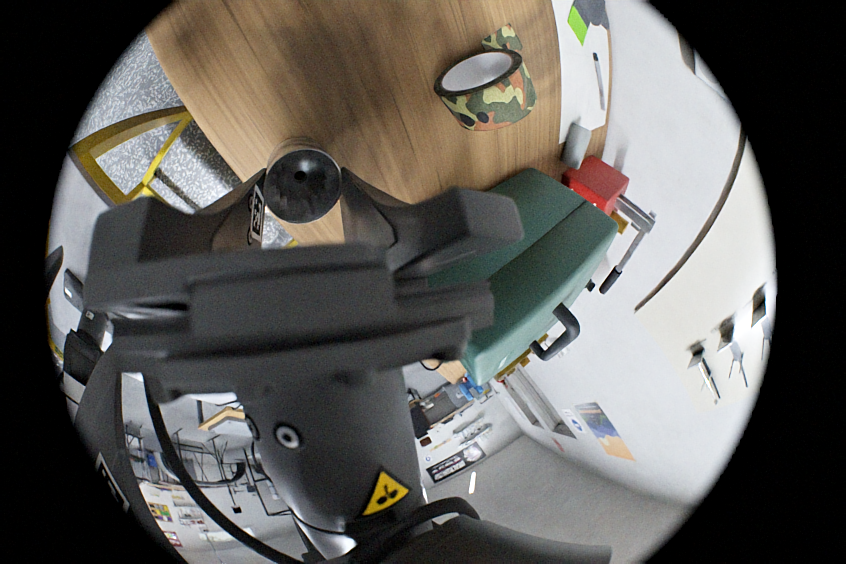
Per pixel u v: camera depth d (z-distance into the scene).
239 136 0.099
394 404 0.055
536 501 1.507
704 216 0.144
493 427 5.423
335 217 0.184
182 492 1.475
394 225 0.067
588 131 0.210
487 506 2.122
